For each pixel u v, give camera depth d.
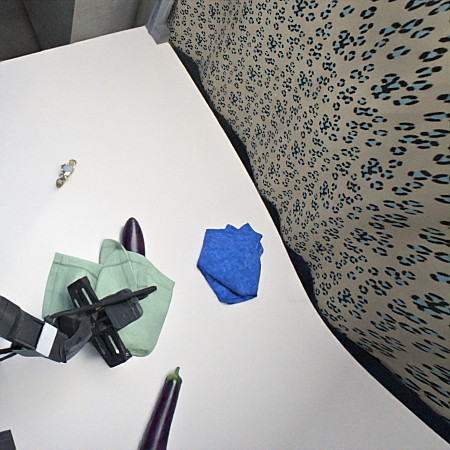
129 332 0.691
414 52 0.495
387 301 0.609
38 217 0.834
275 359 0.684
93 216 0.831
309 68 0.622
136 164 0.882
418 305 0.584
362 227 0.603
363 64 0.532
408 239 0.574
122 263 0.745
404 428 0.654
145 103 0.954
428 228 0.550
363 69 0.532
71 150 0.904
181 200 0.839
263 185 0.821
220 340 0.709
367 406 0.660
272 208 1.059
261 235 0.745
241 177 0.857
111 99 0.964
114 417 0.662
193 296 0.750
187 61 1.315
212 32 0.890
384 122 0.531
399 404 0.665
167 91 0.968
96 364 0.705
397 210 0.551
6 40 2.271
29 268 0.787
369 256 0.623
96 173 0.875
